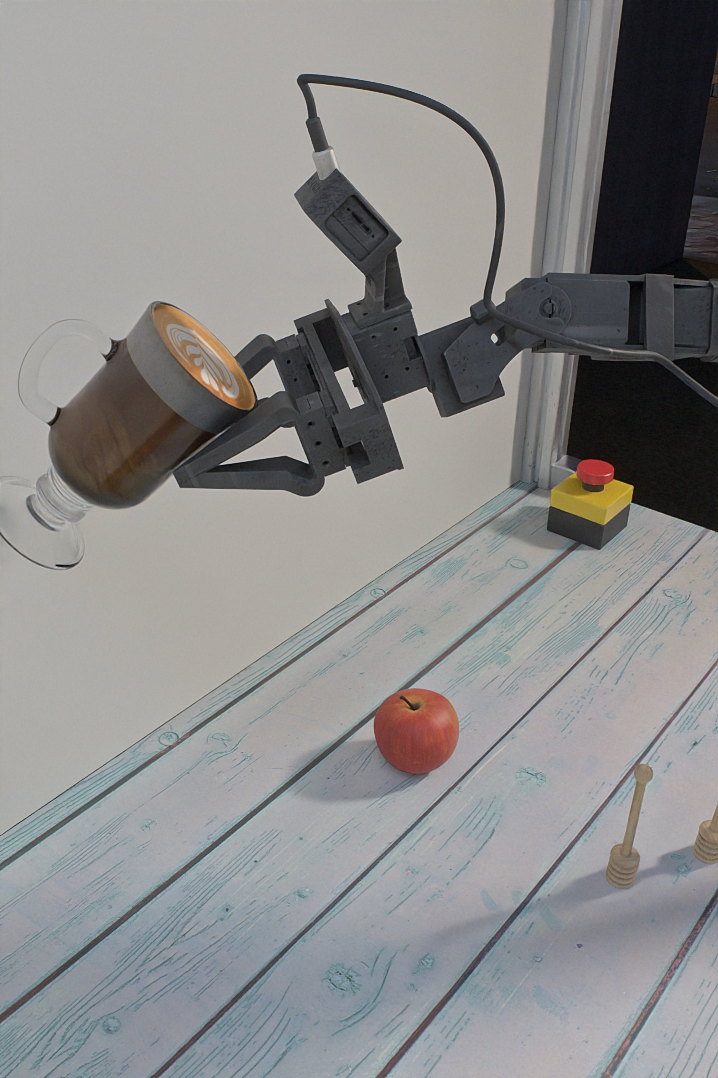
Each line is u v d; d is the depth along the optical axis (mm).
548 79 922
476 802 725
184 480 501
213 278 673
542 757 766
